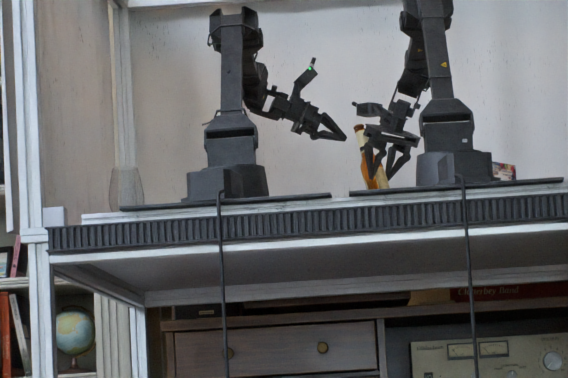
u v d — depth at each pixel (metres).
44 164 3.328
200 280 3.966
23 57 3.075
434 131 3.155
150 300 4.168
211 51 4.305
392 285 4.127
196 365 4.267
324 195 2.980
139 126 4.283
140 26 4.319
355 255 3.596
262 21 4.300
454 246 3.530
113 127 4.226
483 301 4.256
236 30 3.321
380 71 4.263
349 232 2.968
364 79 4.262
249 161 3.171
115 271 3.632
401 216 2.954
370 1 4.288
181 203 2.994
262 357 4.262
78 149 3.728
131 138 4.225
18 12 3.077
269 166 4.247
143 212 3.027
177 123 4.289
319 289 4.146
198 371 4.265
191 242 2.977
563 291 4.389
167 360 4.288
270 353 4.262
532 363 4.265
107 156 4.181
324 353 4.256
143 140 4.278
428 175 3.117
